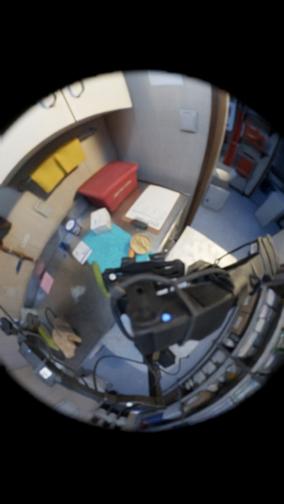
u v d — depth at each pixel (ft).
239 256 4.034
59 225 1.787
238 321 2.538
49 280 1.739
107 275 0.589
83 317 1.444
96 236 1.865
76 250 1.824
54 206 1.537
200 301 0.287
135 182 2.006
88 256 1.762
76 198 1.894
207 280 1.488
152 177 2.266
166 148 1.370
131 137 1.385
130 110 0.743
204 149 1.018
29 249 1.374
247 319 2.234
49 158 0.774
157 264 0.577
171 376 2.669
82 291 1.590
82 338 1.315
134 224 1.820
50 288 1.699
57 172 1.055
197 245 2.006
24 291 1.413
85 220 2.066
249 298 2.663
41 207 1.253
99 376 2.918
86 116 0.395
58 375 0.223
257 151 1.669
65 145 0.823
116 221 1.917
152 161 1.814
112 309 0.324
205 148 0.990
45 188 1.026
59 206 1.638
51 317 1.491
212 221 4.824
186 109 0.475
